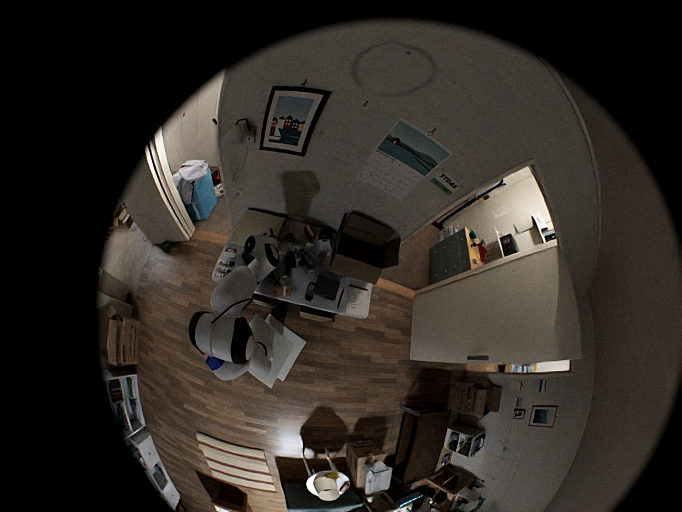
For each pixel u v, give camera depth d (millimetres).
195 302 833
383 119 337
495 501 1129
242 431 906
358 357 1865
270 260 498
